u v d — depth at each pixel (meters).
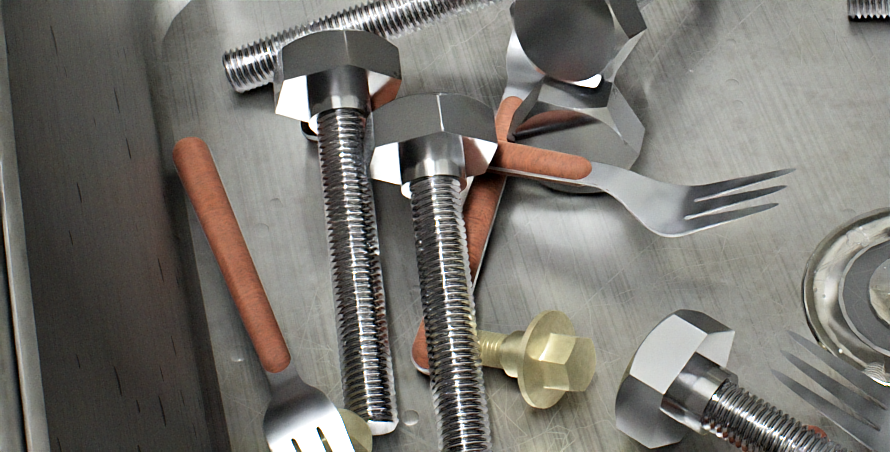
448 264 0.688
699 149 0.774
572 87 0.739
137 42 0.788
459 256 0.693
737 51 0.809
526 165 0.729
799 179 0.763
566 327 0.694
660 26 0.819
